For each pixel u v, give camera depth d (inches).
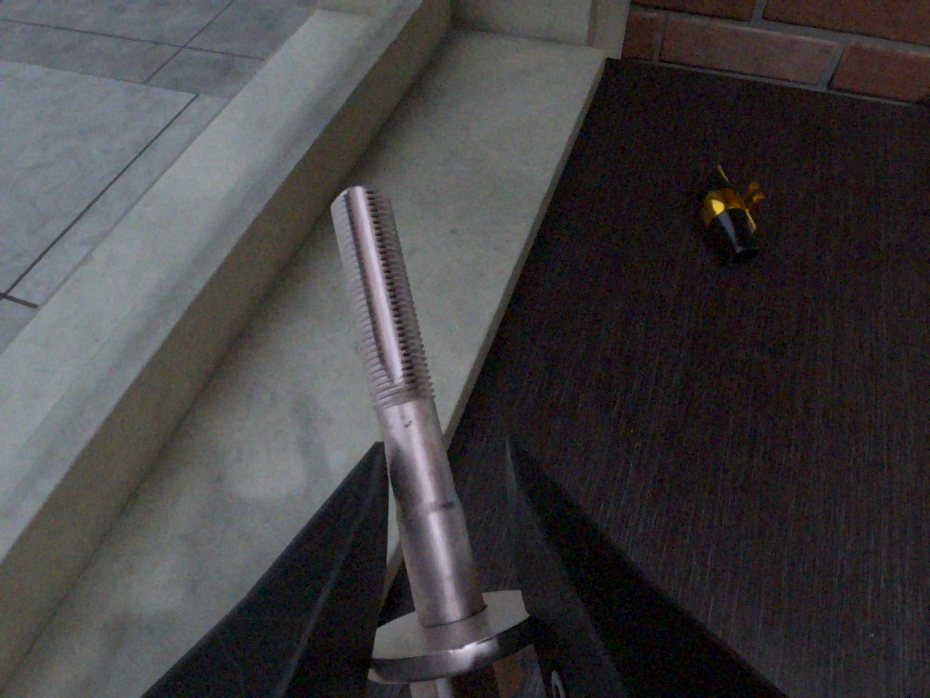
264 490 13.32
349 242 4.34
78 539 12.18
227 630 2.47
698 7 29.68
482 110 20.39
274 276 16.45
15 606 11.09
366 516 3.26
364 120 18.84
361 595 3.21
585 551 2.88
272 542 12.67
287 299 16.29
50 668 11.51
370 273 4.29
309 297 16.29
